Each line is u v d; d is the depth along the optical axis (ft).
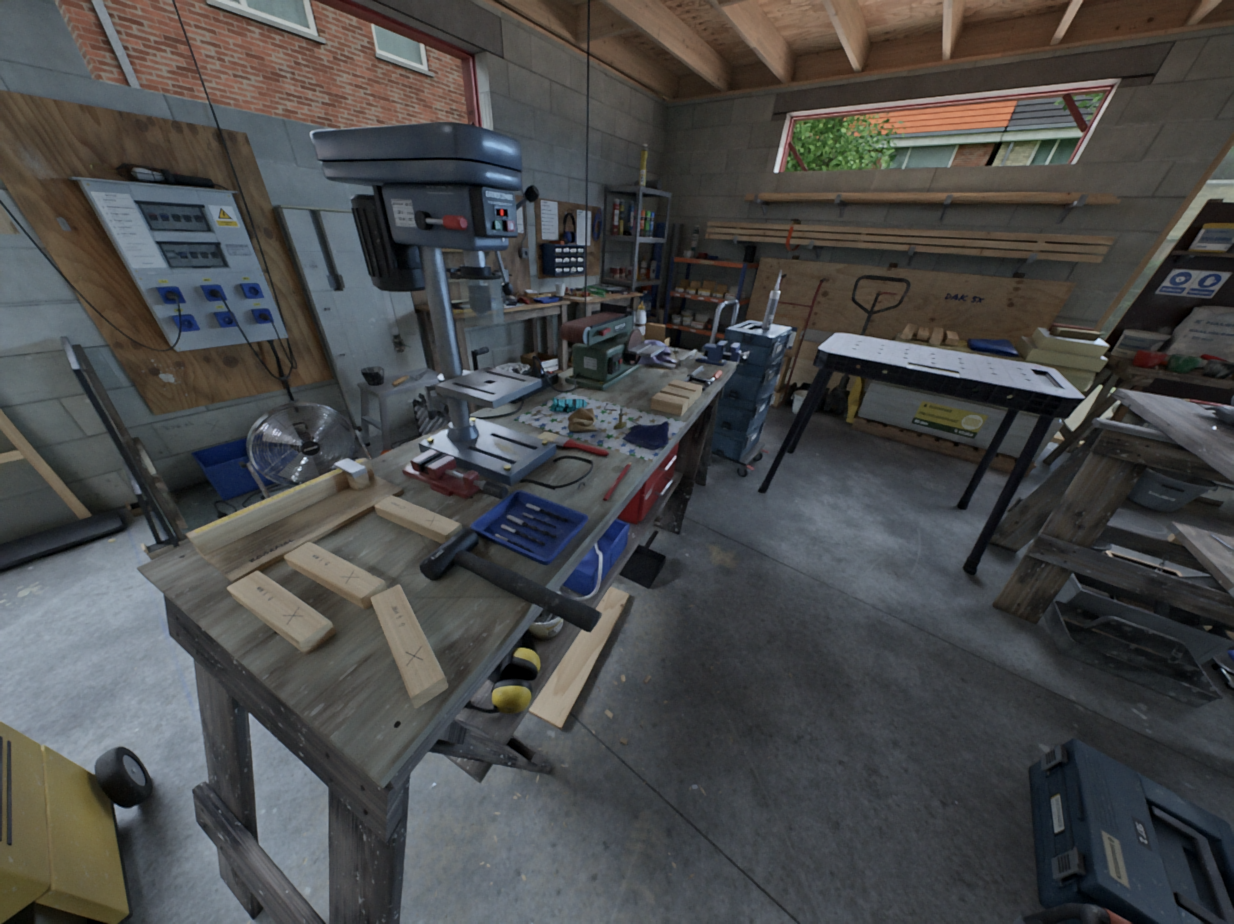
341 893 2.076
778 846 3.354
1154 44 7.881
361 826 1.842
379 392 7.771
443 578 2.216
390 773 1.438
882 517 7.566
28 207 4.928
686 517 7.231
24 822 2.377
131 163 5.410
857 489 8.396
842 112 11.373
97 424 6.041
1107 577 5.058
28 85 4.681
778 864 3.257
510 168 2.464
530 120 9.843
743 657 4.859
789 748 4.011
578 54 10.236
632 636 5.027
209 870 3.049
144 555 5.738
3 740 2.594
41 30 4.624
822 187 11.968
